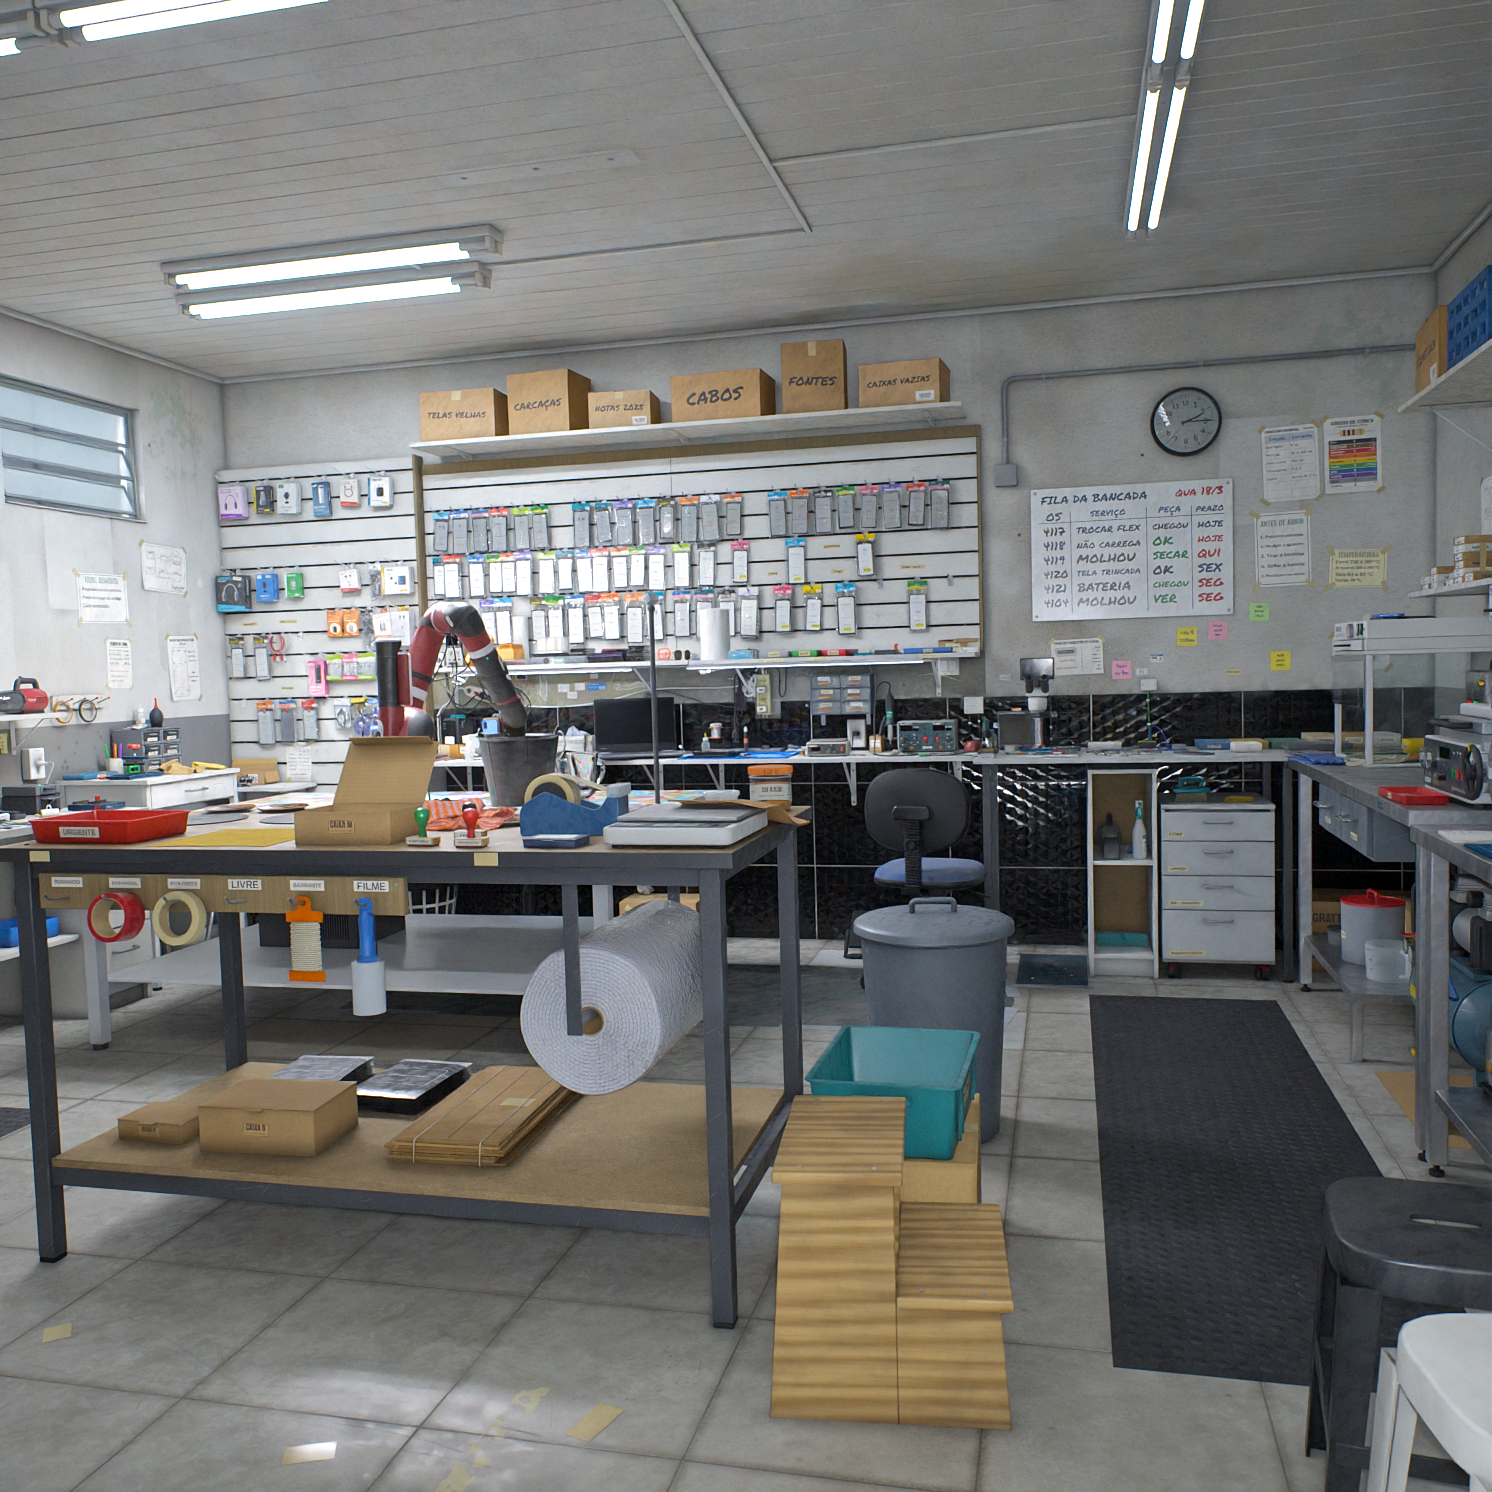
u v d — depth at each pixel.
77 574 5.413
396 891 2.519
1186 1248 2.693
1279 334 5.204
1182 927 4.900
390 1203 2.588
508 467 6.008
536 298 5.127
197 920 2.594
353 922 4.781
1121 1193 2.976
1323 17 3.034
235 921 3.404
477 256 4.372
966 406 5.516
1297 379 5.199
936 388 5.255
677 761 5.474
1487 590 4.114
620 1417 2.151
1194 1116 3.456
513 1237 2.848
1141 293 5.294
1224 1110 3.496
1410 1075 3.745
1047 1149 3.266
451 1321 2.486
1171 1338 2.340
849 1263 2.101
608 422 5.621
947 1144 2.500
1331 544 5.211
